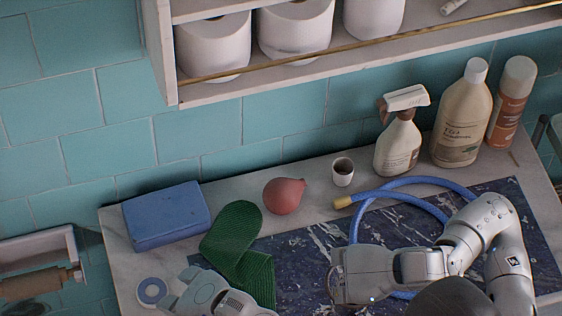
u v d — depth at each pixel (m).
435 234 1.936
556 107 2.152
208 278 1.652
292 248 1.913
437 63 1.899
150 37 1.527
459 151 1.962
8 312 2.198
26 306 2.199
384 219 1.949
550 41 1.945
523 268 1.576
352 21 1.571
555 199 1.985
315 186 1.985
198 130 1.857
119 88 1.698
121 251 1.903
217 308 1.571
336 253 1.638
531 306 1.523
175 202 1.907
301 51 1.537
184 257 1.900
